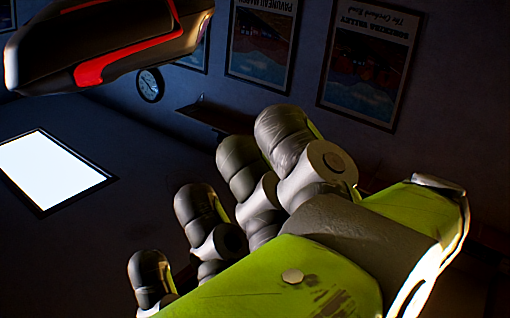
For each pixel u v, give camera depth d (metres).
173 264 2.199
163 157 3.230
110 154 3.184
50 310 1.776
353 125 2.450
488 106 1.885
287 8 2.390
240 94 2.899
